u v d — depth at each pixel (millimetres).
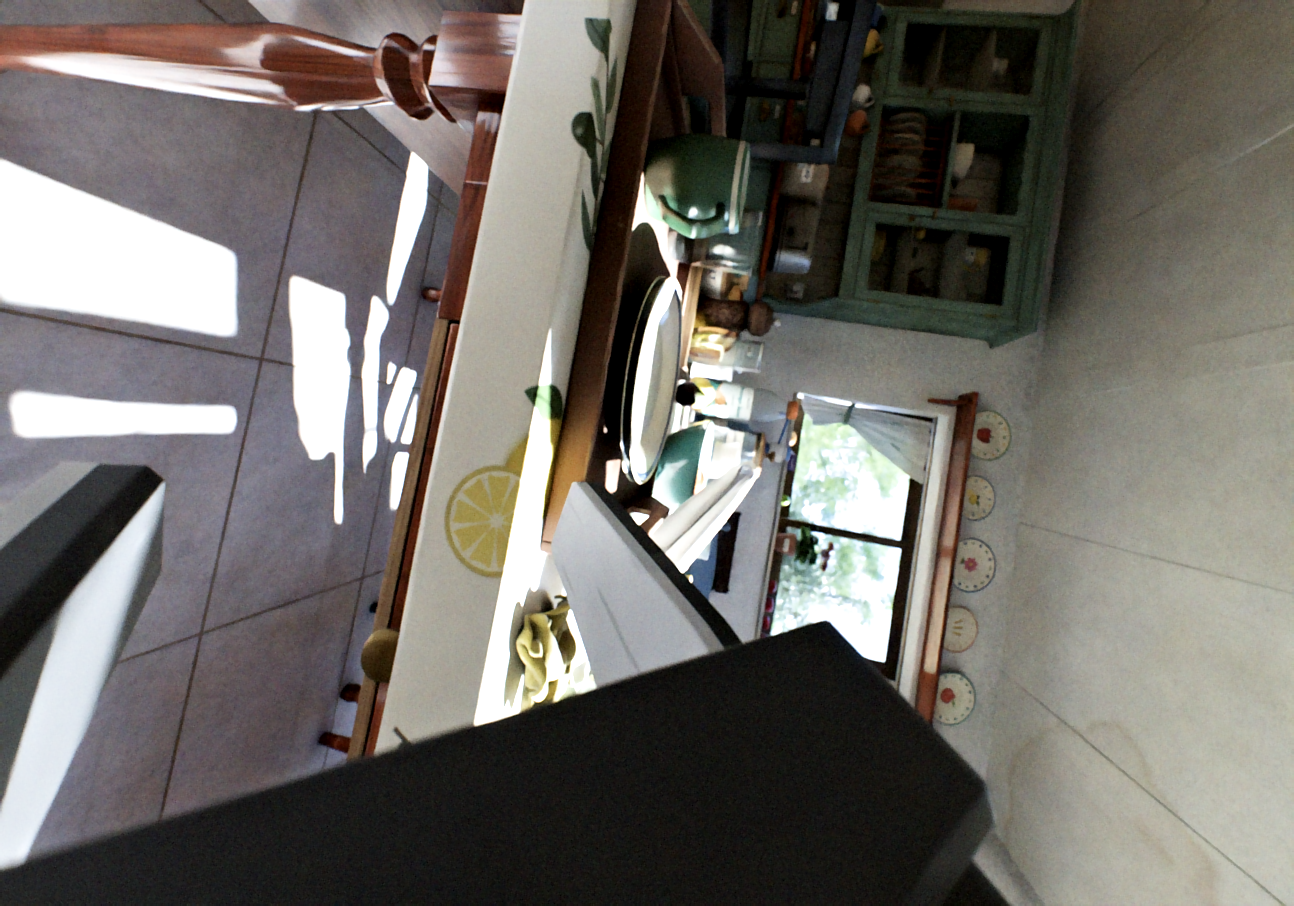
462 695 247
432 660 251
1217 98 1473
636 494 541
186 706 757
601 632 84
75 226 549
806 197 1935
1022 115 1960
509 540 250
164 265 636
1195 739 1229
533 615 286
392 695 252
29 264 519
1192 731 1240
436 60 330
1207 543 1281
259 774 907
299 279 825
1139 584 1457
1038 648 1857
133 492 56
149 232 615
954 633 2084
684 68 360
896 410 2297
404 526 320
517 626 277
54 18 508
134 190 594
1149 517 1468
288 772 973
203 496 730
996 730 2028
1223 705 1178
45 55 399
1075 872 1522
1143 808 1329
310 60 354
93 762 648
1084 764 1548
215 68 368
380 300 1009
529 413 254
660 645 69
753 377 2300
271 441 823
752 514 2253
